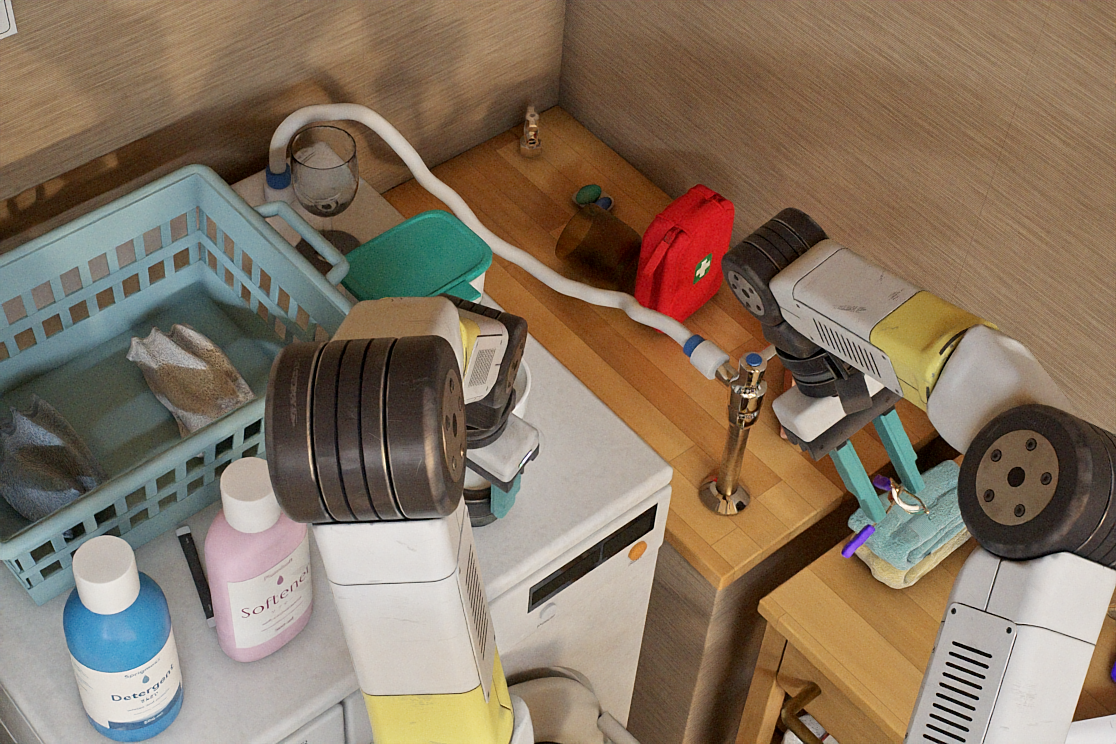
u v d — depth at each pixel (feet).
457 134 7.020
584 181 7.031
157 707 4.583
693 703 6.469
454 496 3.214
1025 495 3.692
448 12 6.525
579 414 5.499
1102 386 5.597
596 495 5.292
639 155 7.046
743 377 5.511
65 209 5.862
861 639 5.588
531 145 7.029
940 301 4.182
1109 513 3.653
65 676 4.792
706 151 6.678
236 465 4.449
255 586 4.585
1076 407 5.735
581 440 5.430
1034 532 3.653
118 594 4.256
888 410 4.955
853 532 5.869
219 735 4.698
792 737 6.215
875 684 5.482
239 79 6.022
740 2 6.118
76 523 4.719
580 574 5.373
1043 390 3.903
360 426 3.091
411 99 6.695
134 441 5.316
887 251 6.116
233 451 5.035
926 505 5.622
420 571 3.316
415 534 3.246
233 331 5.631
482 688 3.594
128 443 5.310
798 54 6.004
